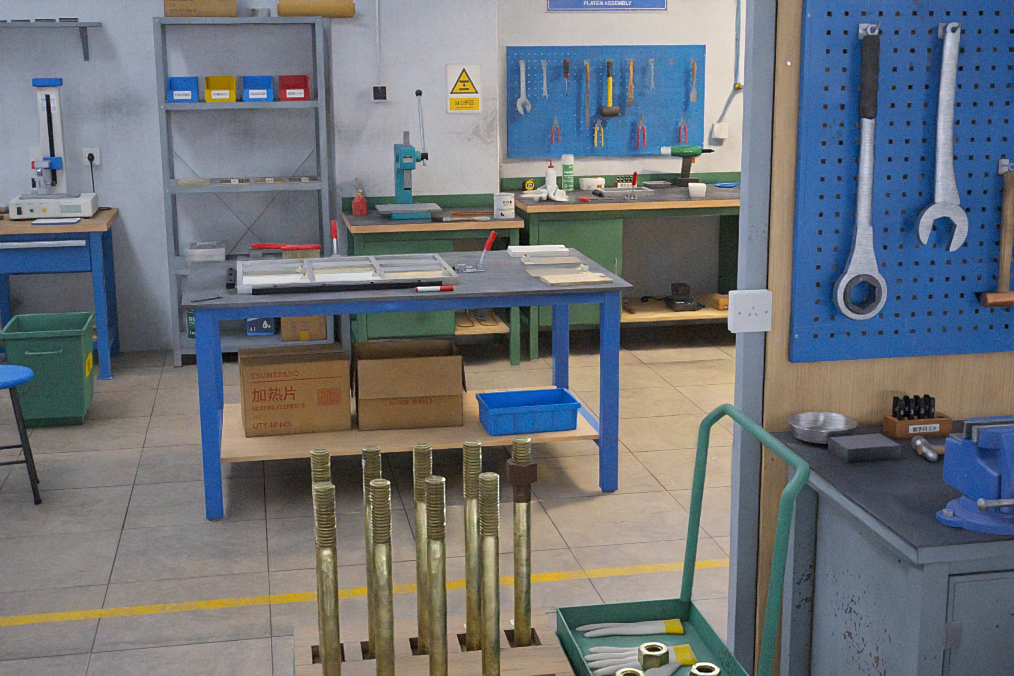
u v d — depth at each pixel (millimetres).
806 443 2907
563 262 5396
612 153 7750
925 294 2973
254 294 4772
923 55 2854
